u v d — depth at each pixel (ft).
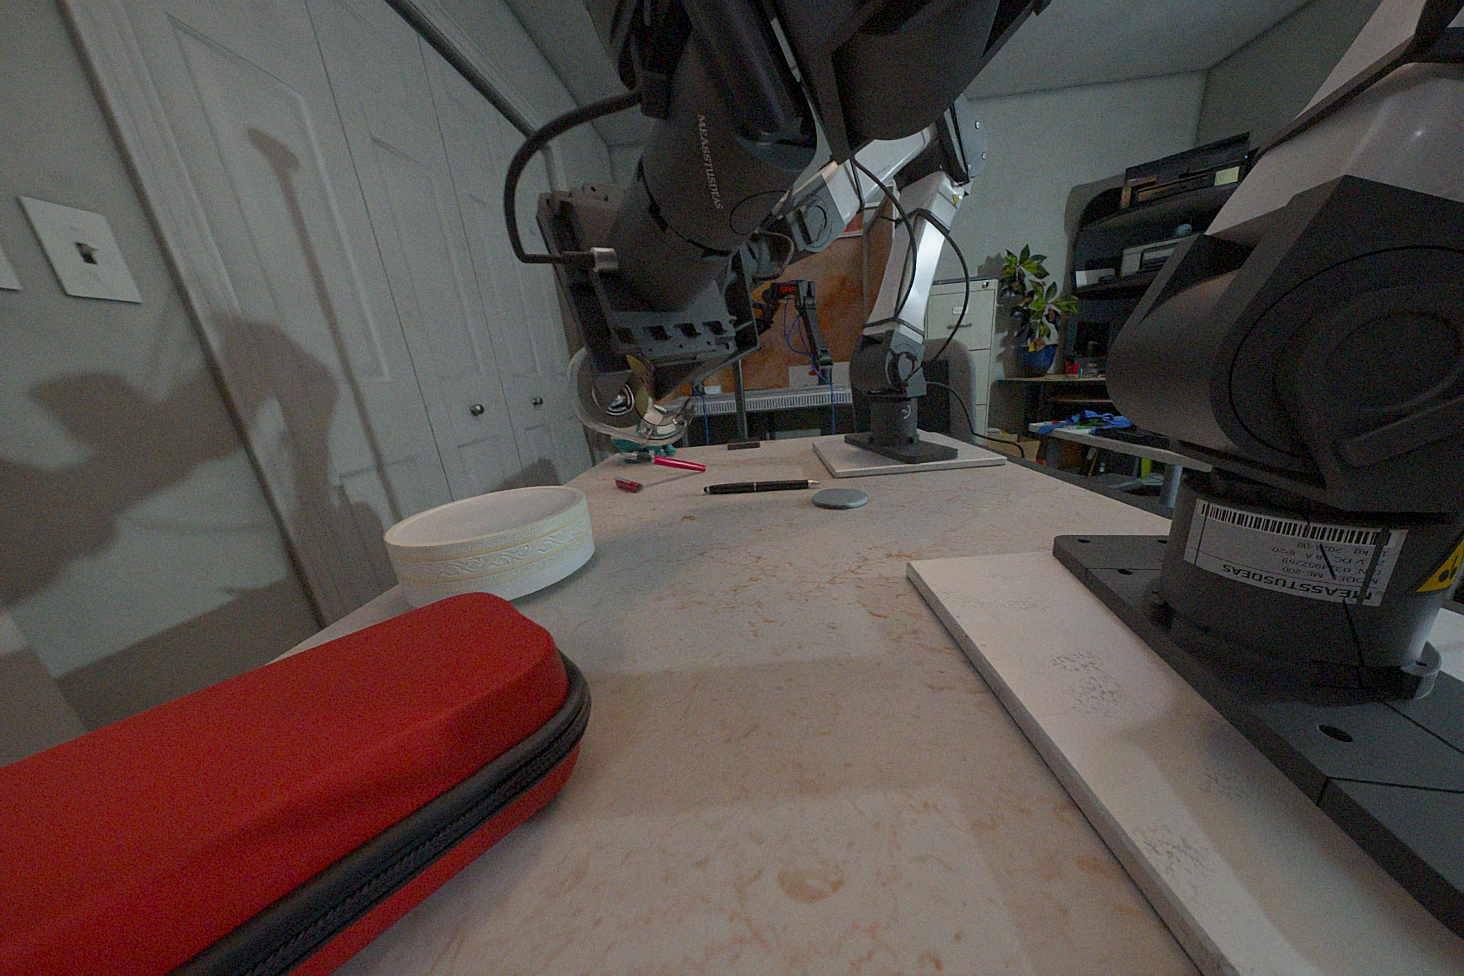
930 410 2.948
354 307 3.221
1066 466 9.828
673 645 0.731
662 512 1.459
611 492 1.788
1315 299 0.364
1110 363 0.582
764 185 0.525
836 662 0.653
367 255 3.354
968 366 2.642
